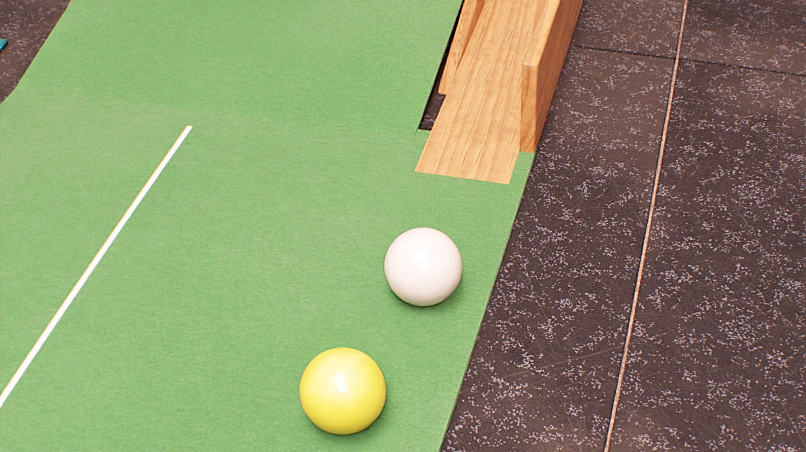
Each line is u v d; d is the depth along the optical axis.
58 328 0.682
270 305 0.693
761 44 0.914
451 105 0.843
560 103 0.855
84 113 0.855
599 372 0.651
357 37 0.889
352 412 0.591
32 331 0.681
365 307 0.690
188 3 0.931
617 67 0.891
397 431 0.617
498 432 0.621
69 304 0.698
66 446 0.613
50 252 0.735
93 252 0.734
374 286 0.704
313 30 0.898
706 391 0.638
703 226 0.745
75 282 0.713
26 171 0.802
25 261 0.729
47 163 0.809
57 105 0.865
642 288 0.703
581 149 0.811
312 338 0.671
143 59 0.893
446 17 0.895
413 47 0.877
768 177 0.783
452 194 0.769
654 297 0.696
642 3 0.967
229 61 0.883
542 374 0.652
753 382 0.641
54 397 0.640
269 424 0.623
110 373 0.653
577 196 0.772
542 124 0.821
